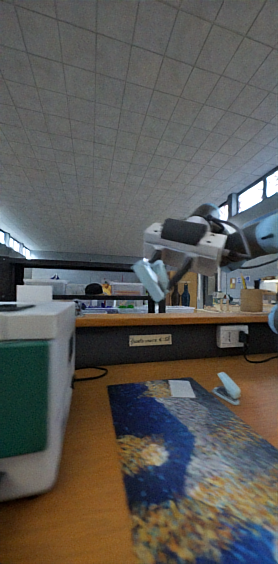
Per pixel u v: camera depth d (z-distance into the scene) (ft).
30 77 12.752
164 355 2.233
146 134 17.163
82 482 0.793
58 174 23.187
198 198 28.436
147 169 21.996
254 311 2.607
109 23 10.139
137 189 26.244
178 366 2.085
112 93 13.690
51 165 21.559
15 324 0.694
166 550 0.584
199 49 11.159
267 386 1.658
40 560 0.560
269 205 21.054
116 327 2.096
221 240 1.054
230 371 1.971
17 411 0.671
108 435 1.057
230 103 14.268
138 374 1.862
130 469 0.851
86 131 16.945
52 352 0.732
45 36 10.695
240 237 1.213
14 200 30.015
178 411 1.278
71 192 27.306
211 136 17.274
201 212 1.348
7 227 42.621
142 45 11.018
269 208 21.048
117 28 10.326
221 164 20.951
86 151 19.347
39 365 0.689
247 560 0.565
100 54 11.460
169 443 1.003
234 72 12.280
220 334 2.328
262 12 9.657
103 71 12.338
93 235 47.534
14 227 42.550
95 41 10.892
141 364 2.127
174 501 0.722
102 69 12.229
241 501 0.726
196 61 11.742
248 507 0.706
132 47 11.109
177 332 2.274
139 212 33.661
